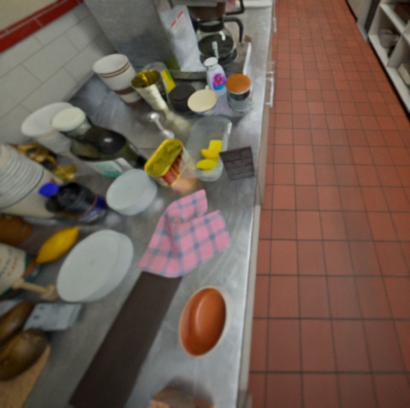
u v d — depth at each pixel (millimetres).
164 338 377
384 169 1512
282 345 929
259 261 1131
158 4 650
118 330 375
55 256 431
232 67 837
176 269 433
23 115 555
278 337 945
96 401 325
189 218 508
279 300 1028
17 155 399
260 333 952
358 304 1025
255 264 1034
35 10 576
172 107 752
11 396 330
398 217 1297
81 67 714
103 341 366
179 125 699
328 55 2484
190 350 331
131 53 759
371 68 2332
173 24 744
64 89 659
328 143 1650
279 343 932
